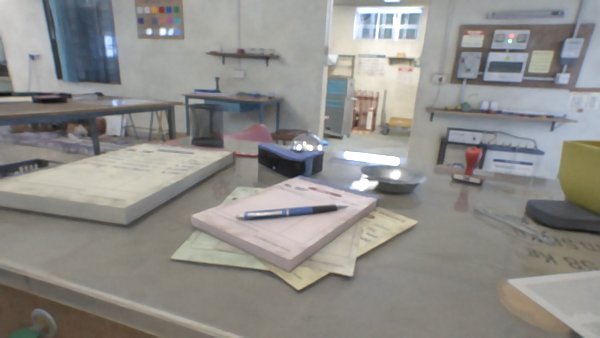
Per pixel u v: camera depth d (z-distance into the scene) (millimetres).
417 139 3683
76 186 405
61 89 5231
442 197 519
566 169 439
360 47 6981
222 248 318
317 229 342
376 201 442
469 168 590
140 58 4588
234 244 323
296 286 267
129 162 523
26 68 5349
